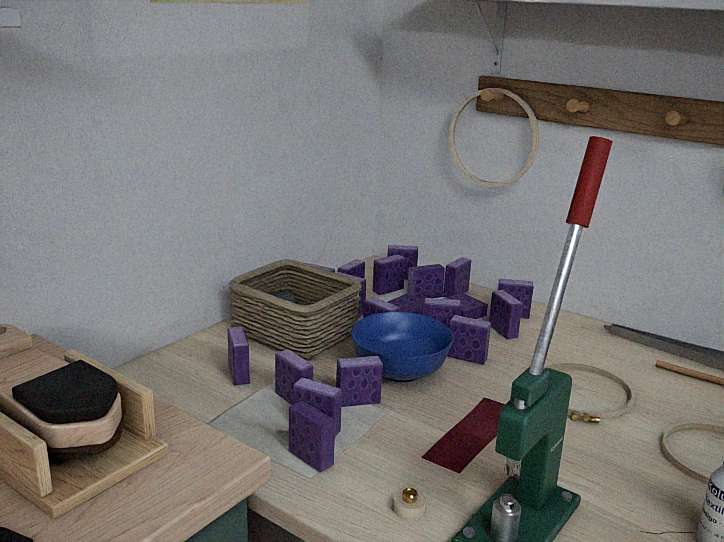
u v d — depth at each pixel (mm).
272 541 1731
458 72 1509
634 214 1371
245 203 1379
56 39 1003
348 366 1101
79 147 1071
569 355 1313
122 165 1138
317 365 1246
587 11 1323
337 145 1562
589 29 1329
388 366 1152
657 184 1331
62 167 1057
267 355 1273
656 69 1280
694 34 1229
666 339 1358
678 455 1039
